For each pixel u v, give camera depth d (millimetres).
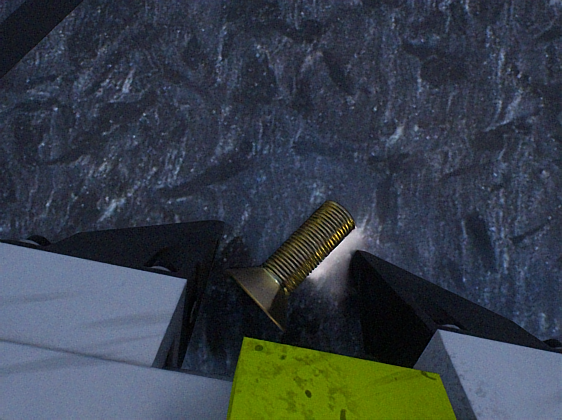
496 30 156
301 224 137
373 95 153
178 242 97
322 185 149
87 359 51
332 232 130
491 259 143
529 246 143
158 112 155
